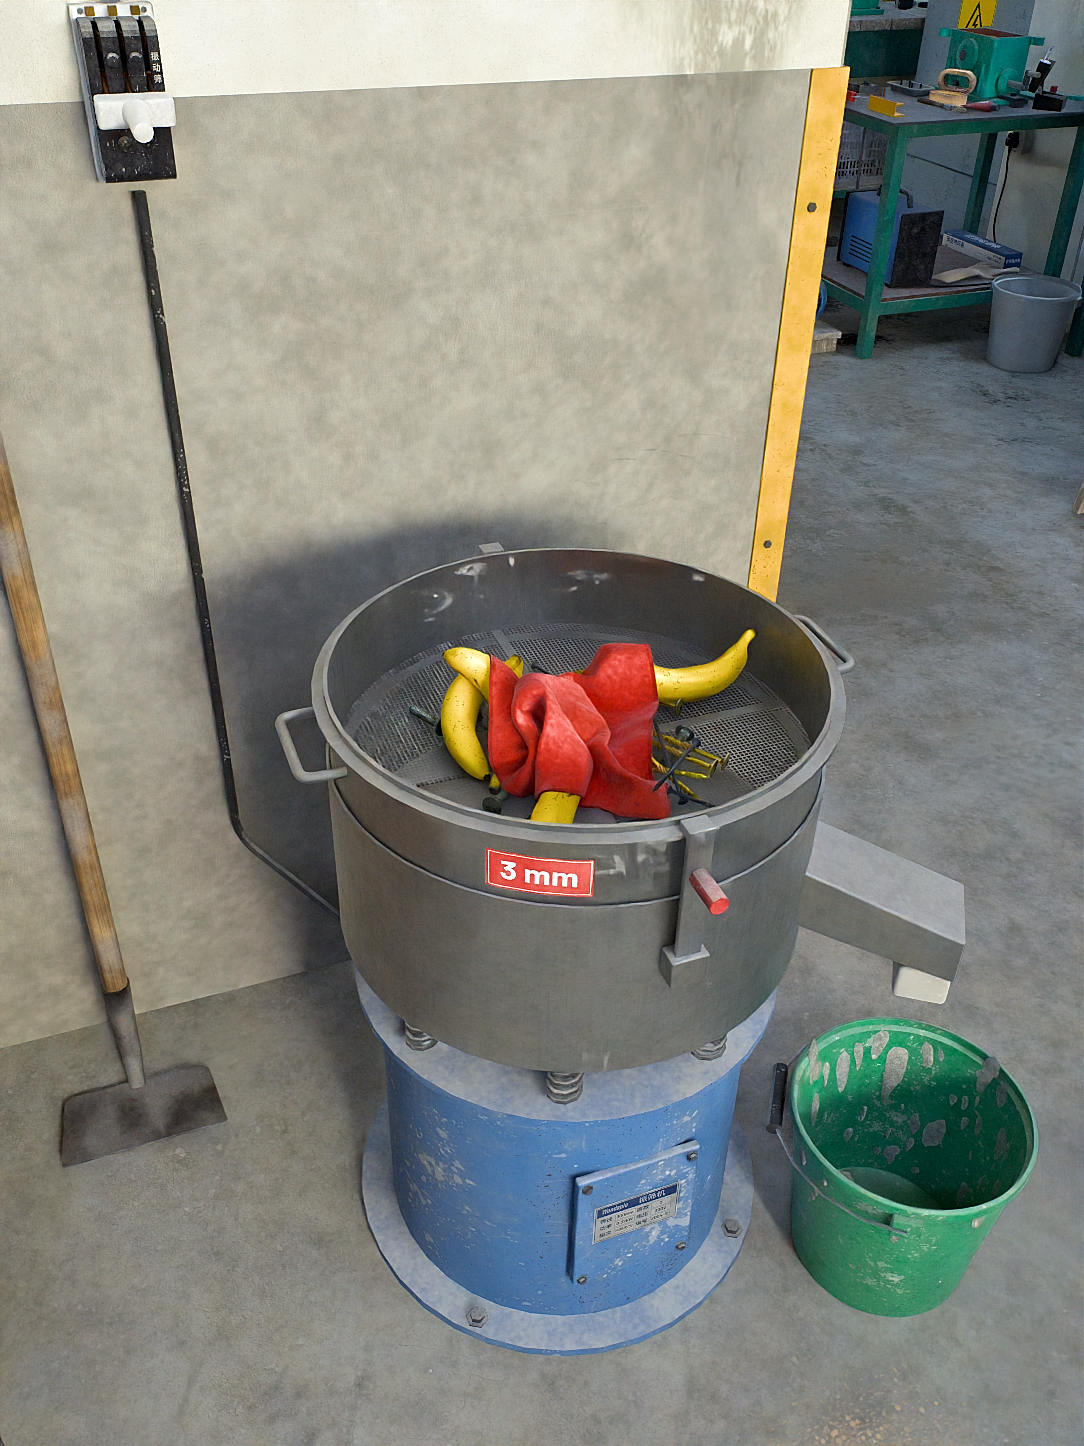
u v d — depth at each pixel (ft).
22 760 5.173
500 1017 3.814
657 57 4.567
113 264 4.296
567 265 4.865
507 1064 3.923
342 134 4.332
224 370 4.617
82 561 4.813
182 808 5.574
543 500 5.384
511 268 4.793
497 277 4.792
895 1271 4.682
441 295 4.753
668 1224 4.658
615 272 4.949
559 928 3.567
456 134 4.463
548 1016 3.773
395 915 3.823
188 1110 5.615
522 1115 4.104
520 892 3.533
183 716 5.328
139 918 5.813
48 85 3.956
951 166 16.398
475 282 4.773
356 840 3.837
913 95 13.600
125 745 5.304
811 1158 4.595
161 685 5.213
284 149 4.292
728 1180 5.358
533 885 3.506
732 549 5.883
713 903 3.338
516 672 4.364
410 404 4.941
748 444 5.602
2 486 4.351
